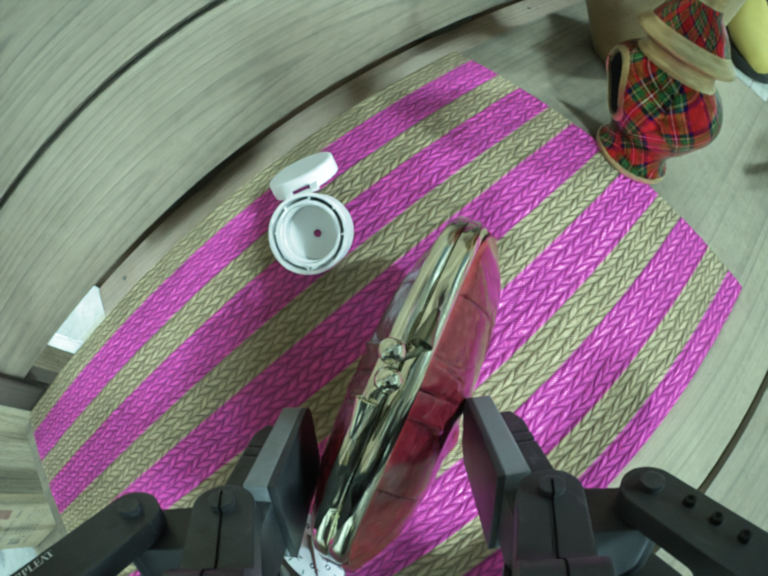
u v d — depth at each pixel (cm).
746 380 13.5
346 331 17.8
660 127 13.1
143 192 18.2
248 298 19.2
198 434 17.1
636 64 12.5
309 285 18.9
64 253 16.3
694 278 15.6
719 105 11.4
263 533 5.6
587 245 17.3
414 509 9.4
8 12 5.7
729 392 13.6
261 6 14.3
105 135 13.9
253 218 20.9
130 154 15.8
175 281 20.5
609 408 14.6
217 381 17.9
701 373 14.4
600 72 22.0
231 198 21.8
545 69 22.6
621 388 14.8
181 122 16.8
